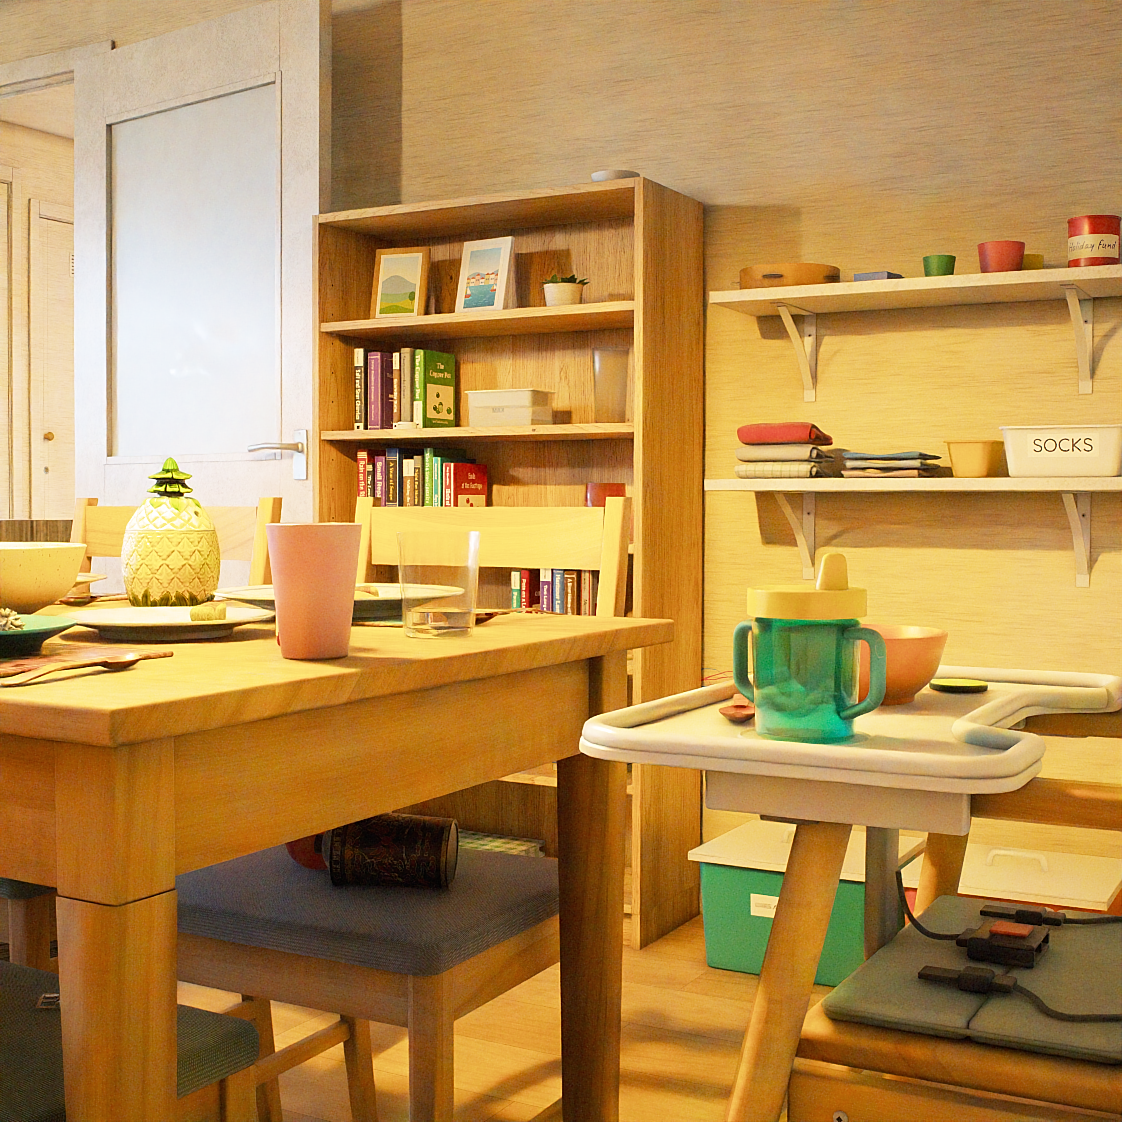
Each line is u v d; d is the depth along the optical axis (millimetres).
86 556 2212
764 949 2735
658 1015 2533
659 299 2921
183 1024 1176
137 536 1713
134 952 949
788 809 881
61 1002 964
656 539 2932
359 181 3542
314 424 3250
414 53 3454
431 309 3416
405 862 1561
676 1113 2119
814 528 3020
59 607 1730
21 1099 1021
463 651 1228
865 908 1052
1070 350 2765
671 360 2976
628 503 1785
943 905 1150
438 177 3433
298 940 1465
